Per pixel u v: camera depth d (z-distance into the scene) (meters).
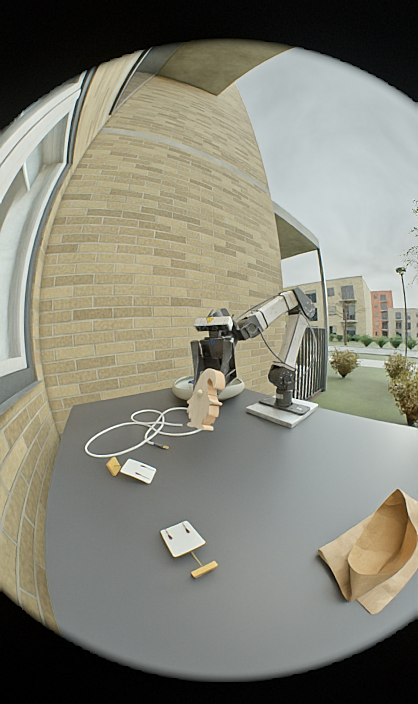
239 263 1.414
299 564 0.120
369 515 0.158
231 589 0.096
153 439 0.468
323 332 2.642
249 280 1.501
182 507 0.242
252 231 1.486
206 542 0.173
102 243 0.754
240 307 1.457
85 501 0.205
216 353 0.435
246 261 1.463
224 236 1.289
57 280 0.632
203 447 0.437
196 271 1.173
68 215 0.564
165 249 1.010
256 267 1.547
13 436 0.256
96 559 0.101
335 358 3.726
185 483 0.304
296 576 0.102
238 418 0.605
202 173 1.059
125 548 0.139
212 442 0.461
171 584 0.097
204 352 0.467
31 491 0.234
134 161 0.690
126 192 0.749
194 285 1.177
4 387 0.274
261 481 0.304
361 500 0.196
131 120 0.462
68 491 0.212
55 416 0.678
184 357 1.182
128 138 0.560
